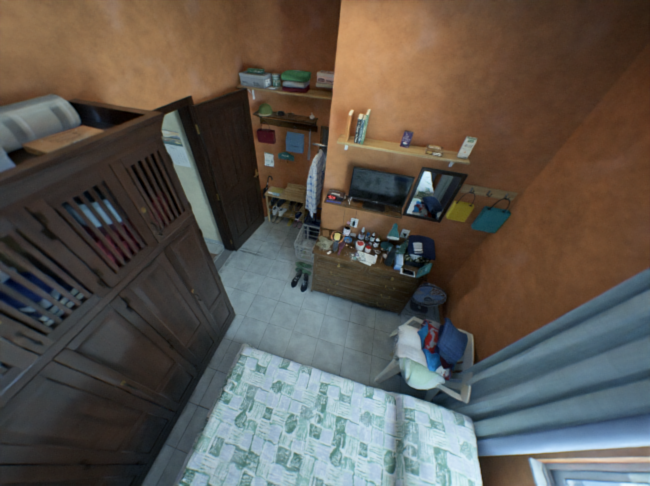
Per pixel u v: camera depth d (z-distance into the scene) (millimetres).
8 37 1083
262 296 3117
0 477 963
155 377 1735
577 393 1130
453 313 2622
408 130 1873
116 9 1461
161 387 1827
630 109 1273
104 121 1342
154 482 1882
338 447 1566
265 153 3566
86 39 1353
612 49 1311
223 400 1713
